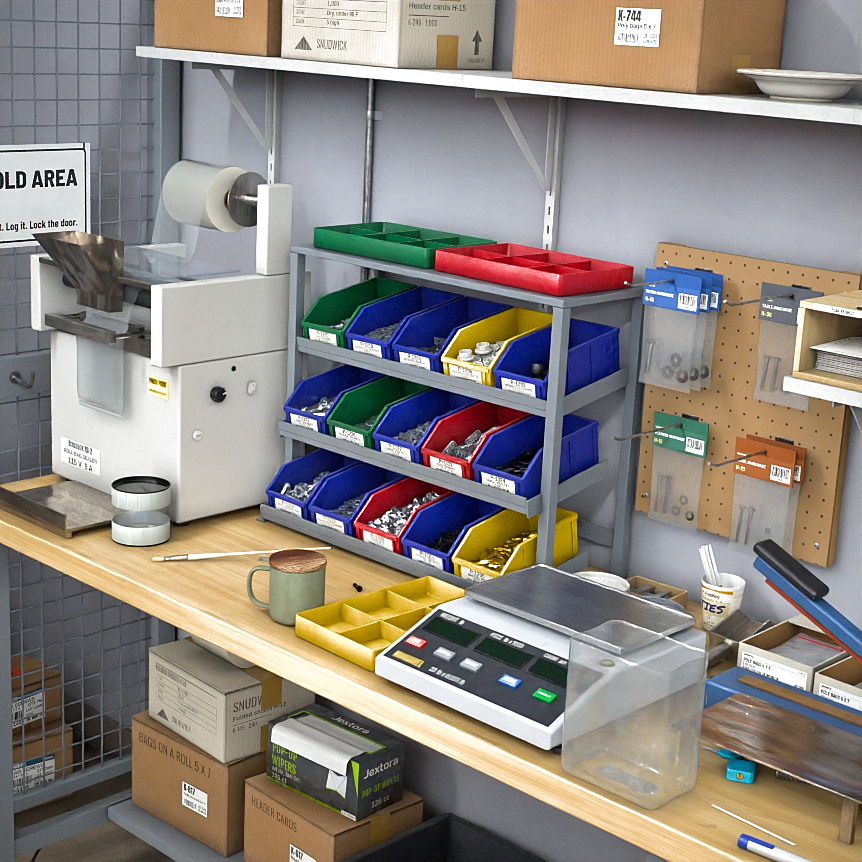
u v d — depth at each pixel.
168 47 2.980
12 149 3.112
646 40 2.243
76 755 3.933
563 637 2.206
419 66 2.608
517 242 2.778
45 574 4.024
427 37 2.607
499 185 2.787
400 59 2.576
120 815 3.275
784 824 1.903
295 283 2.842
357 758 2.920
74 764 3.551
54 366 3.029
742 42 2.265
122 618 3.811
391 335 2.791
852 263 2.339
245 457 2.913
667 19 2.217
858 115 2.029
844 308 2.090
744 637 2.423
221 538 2.808
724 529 2.537
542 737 2.029
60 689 3.712
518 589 2.328
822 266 2.373
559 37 2.343
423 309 2.897
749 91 2.307
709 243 2.505
